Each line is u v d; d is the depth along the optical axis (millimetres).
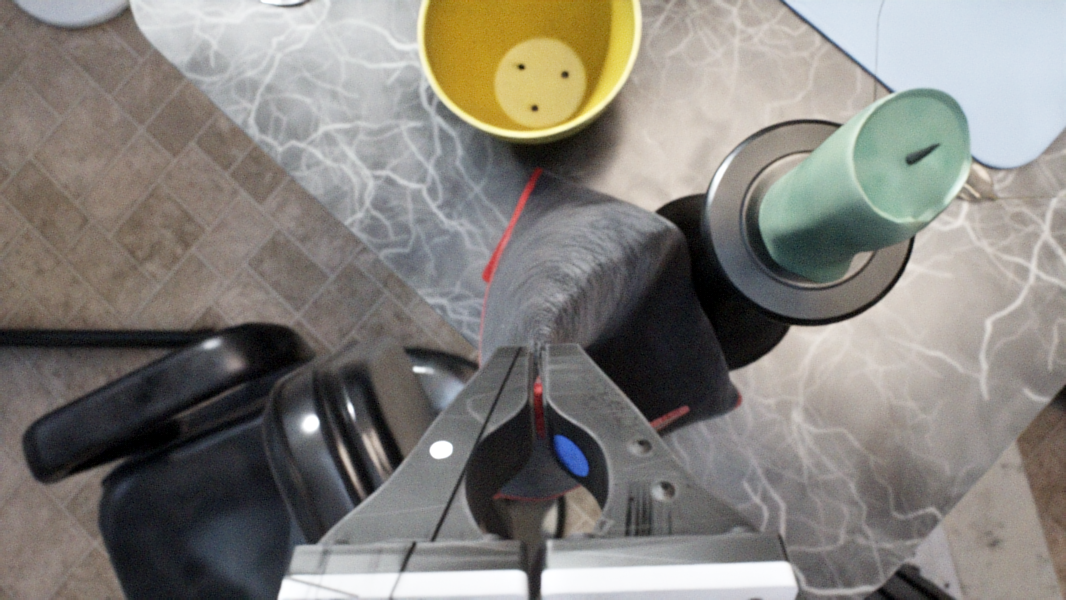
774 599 120
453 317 383
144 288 1399
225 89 402
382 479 480
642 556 122
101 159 1423
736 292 196
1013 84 362
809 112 373
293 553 126
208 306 1385
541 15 371
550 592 118
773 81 376
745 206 195
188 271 1393
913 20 368
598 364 364
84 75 1437
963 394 358
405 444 518
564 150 383
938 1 368
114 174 1419
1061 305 356
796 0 374
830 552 359
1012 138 360
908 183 133
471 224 385
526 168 384
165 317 1392
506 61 384
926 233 364
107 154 1423
